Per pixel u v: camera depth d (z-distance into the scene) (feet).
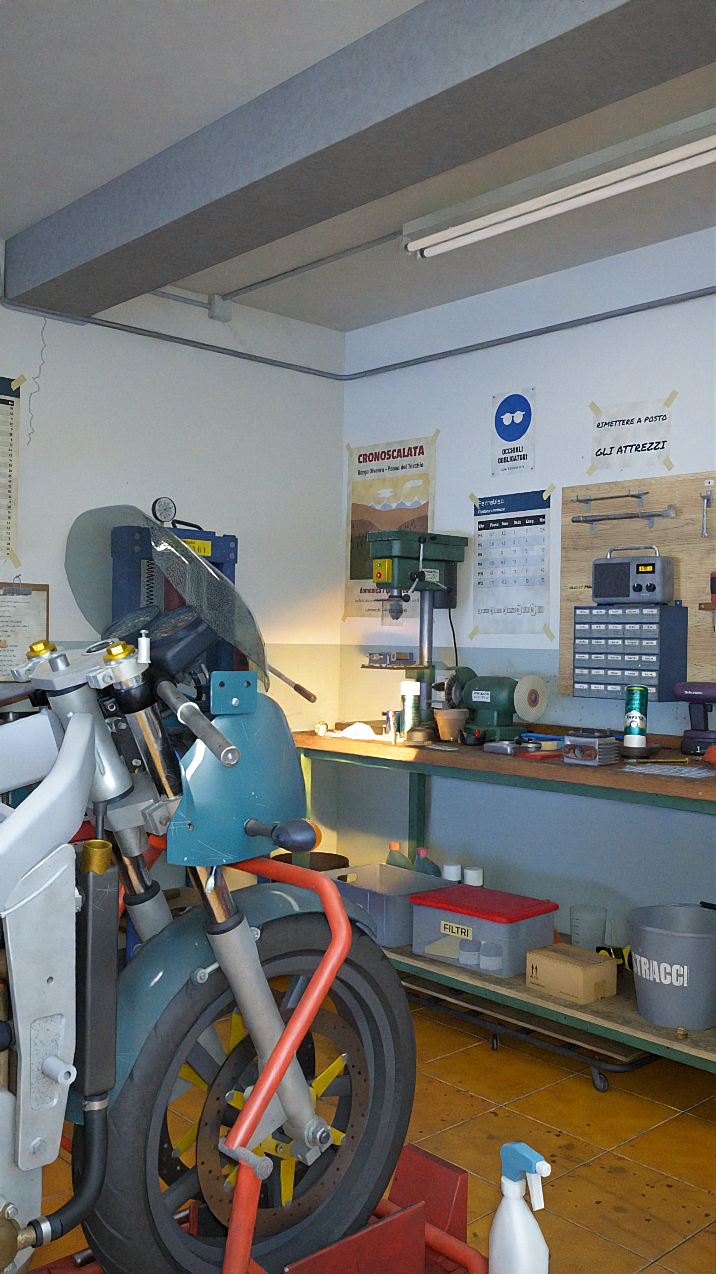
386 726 11.886
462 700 12.179
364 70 7.631
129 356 12.822
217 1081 4.949
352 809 14.875
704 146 8.604
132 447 12.864
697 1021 9.128
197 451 13.480
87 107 8.767
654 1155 8.662
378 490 14.557
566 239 11.461
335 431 15.000
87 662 4.589
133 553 11.752
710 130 8.646
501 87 7.030
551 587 12.473
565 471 12.349
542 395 12.599
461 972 10.624
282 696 14.432
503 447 13.003
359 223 11.117
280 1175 5.216
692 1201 7.957
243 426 13.948
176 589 12.235
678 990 9.112
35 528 12.055
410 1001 11.445
